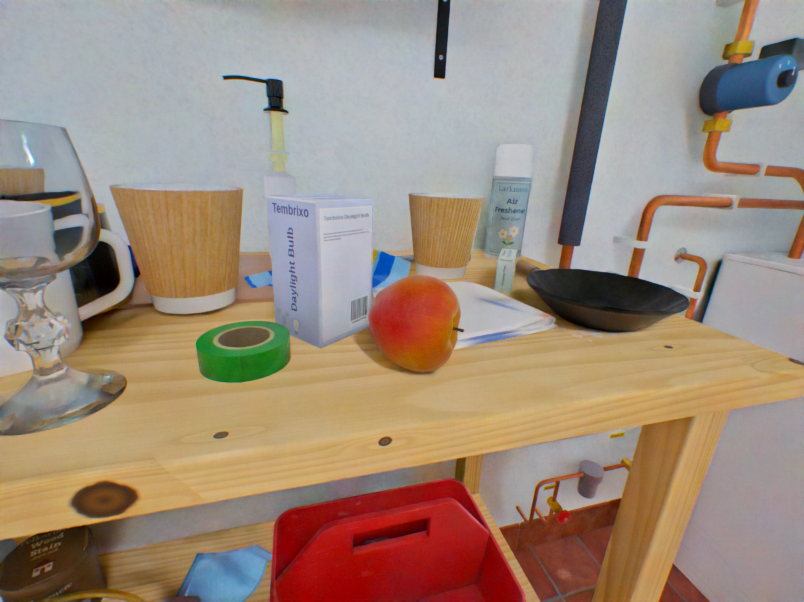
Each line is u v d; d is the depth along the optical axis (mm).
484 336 326
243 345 288
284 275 304
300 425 209
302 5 543
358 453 207
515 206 627
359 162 632
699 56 749
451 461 907
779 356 327
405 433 212
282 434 201
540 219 765
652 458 378
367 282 326
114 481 174
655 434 374
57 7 473
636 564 403
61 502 170
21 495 164
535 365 289
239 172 587
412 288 247
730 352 330
